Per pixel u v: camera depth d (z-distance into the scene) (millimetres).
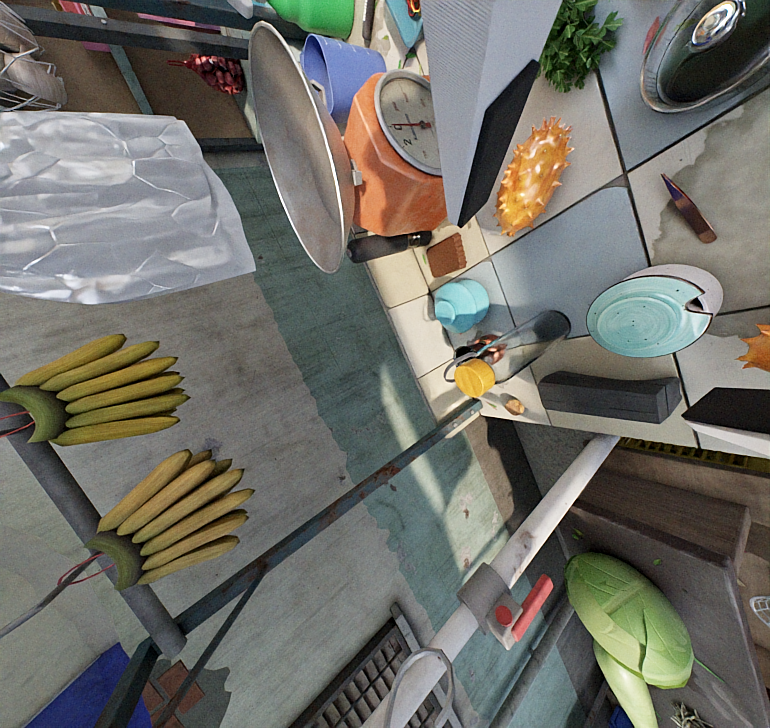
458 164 51
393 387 1268
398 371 1287
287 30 506
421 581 1268
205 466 304
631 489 533
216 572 896
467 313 481
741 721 388
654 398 299
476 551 1443
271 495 991
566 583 476
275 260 1054
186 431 884
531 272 413
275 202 1069
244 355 980
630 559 427
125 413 300
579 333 393
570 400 390
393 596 1195
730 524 410
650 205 276
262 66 308
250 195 1026
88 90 812
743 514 415
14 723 556
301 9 440
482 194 63
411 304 618
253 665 928
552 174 295
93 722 626
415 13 381
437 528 1332
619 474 578
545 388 416
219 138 953
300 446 1051
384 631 1138
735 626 336
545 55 271
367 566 1148
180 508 288
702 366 297
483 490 1498
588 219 324
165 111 901
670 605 371
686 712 459
